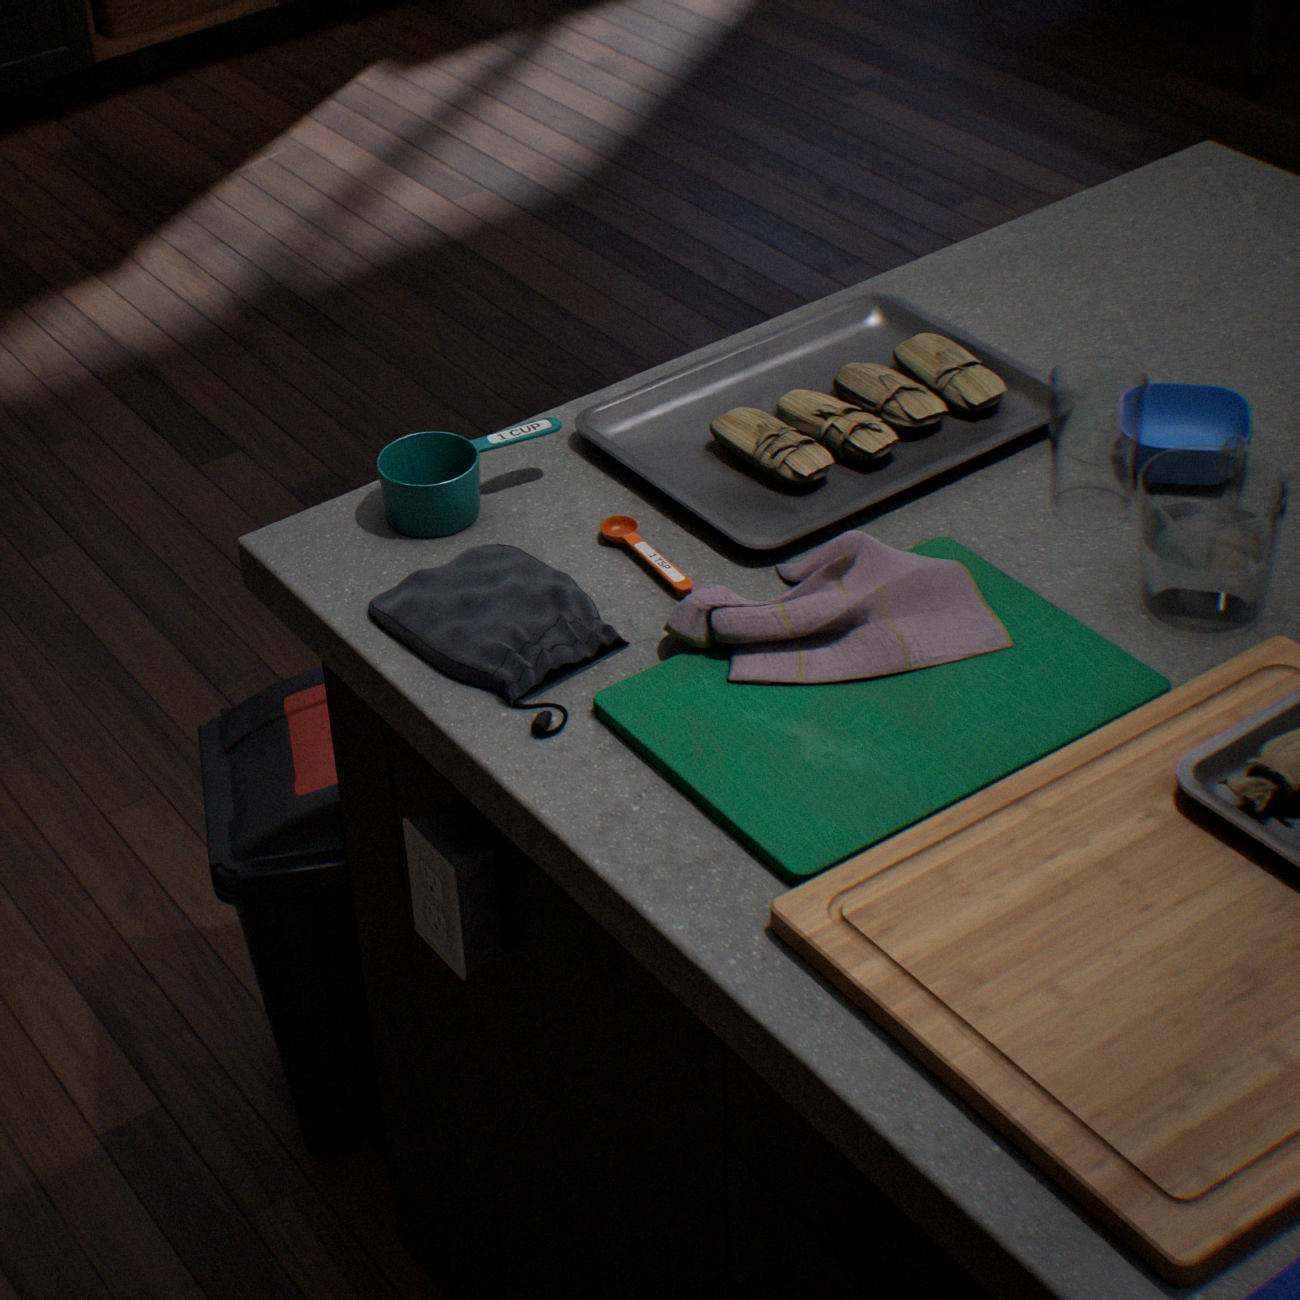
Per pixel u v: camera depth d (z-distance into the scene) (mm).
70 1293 2482
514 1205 2041
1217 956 1398
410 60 5196
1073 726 1604
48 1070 2762
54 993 2870
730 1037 1470
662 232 4370
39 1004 2857
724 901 1520
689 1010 1610
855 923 1461
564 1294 2013
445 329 4154
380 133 4886
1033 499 1859
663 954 1514
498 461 1998
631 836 1584
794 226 4330
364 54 5255
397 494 1898
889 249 4215
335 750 2042
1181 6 4983
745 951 1480
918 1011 1392
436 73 5118
